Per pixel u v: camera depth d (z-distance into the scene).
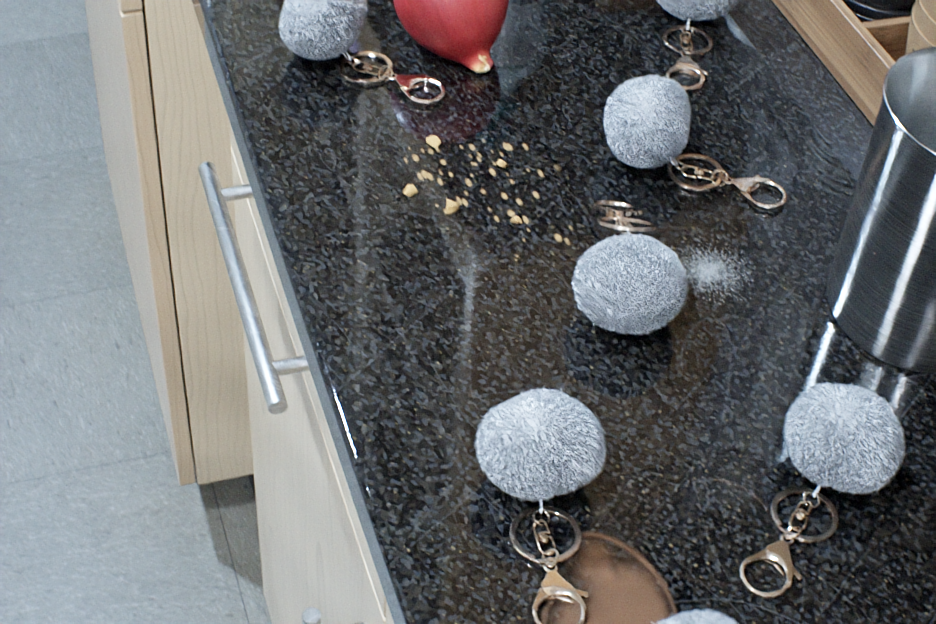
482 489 0.706
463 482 0.708
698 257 0.824
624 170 0.871
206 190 1.000
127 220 1.741
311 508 1.082
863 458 0.679
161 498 1.809
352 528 0.915
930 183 0.692
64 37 2.448
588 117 0.904
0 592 1.701
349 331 0.772
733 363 0.770
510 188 0.855
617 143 0.847
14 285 2.046
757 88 0.934
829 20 0.937
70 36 2.451
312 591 1.173
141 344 1.982
